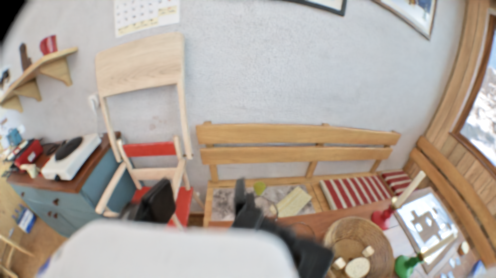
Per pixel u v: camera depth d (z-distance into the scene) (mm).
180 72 487
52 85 341
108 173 570
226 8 417
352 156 943
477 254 357
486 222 344
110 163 589
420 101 758
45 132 469
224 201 863
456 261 291
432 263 322
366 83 675
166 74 479
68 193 363
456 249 334
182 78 502
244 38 508
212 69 572
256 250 50
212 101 665
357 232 439
